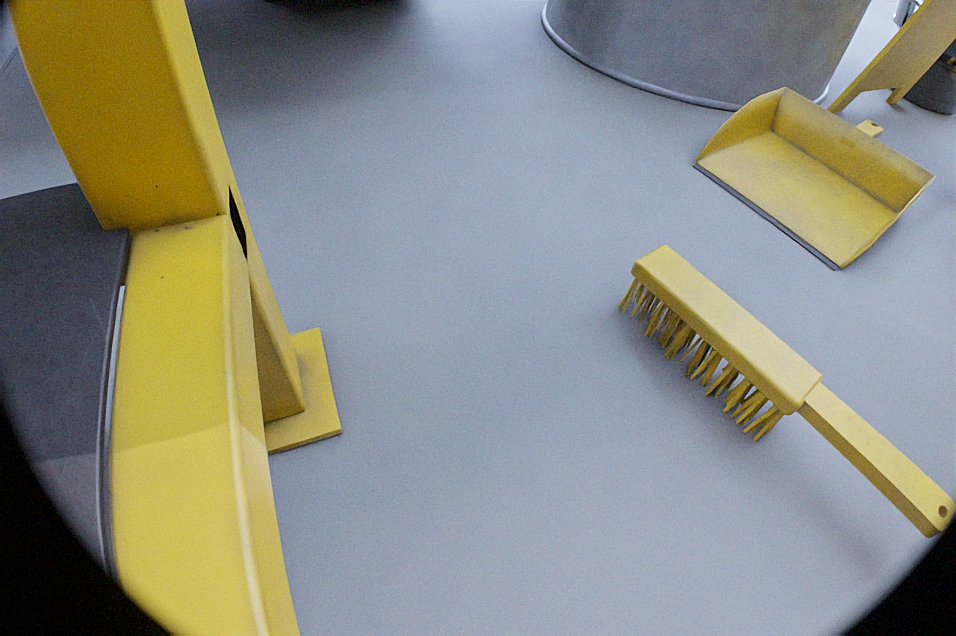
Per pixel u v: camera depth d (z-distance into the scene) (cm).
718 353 35.6
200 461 12.3
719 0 66.5
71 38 12.9
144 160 16.5
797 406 30.3
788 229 54.8
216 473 12.1
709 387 38.0
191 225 18.9
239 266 19.9
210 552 10.6
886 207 60.8
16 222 17.0
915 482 26.2
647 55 75.7
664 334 39.9
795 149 69.4
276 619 10.5
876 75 76.6
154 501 11.2
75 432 11.7
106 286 15.6
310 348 36.0
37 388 12.3
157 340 14.8
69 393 12.5
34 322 14.0
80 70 13.6
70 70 13.5
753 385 35.4
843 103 80.7
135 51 14.1
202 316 15.8
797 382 31.5
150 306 15.7
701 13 68.4
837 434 29.0
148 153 16.4
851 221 57.3
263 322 24.7
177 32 15.7
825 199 60.2
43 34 12.4
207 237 18.5
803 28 68.0
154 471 11.8
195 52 18.6
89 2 12.6
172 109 15.9
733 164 63.8
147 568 9.9
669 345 39.9
